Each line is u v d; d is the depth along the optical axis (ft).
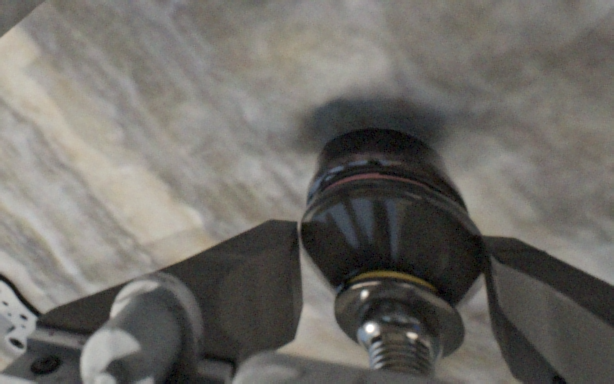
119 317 0.243
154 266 0.778
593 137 0.474
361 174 0.476
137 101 0.632
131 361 0.225
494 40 0.461
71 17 0.603
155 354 0.228
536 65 0.460
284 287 0.421
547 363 0.331
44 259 0.866
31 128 0.718
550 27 0.441
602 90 0.452
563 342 0.317
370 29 0.493
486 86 0.483
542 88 0.468
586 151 0.482
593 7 0.423
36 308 0.953
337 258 0.437
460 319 0.385
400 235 0.414
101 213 0.758
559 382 0.320
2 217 0.846
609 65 0.440
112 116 0.657
